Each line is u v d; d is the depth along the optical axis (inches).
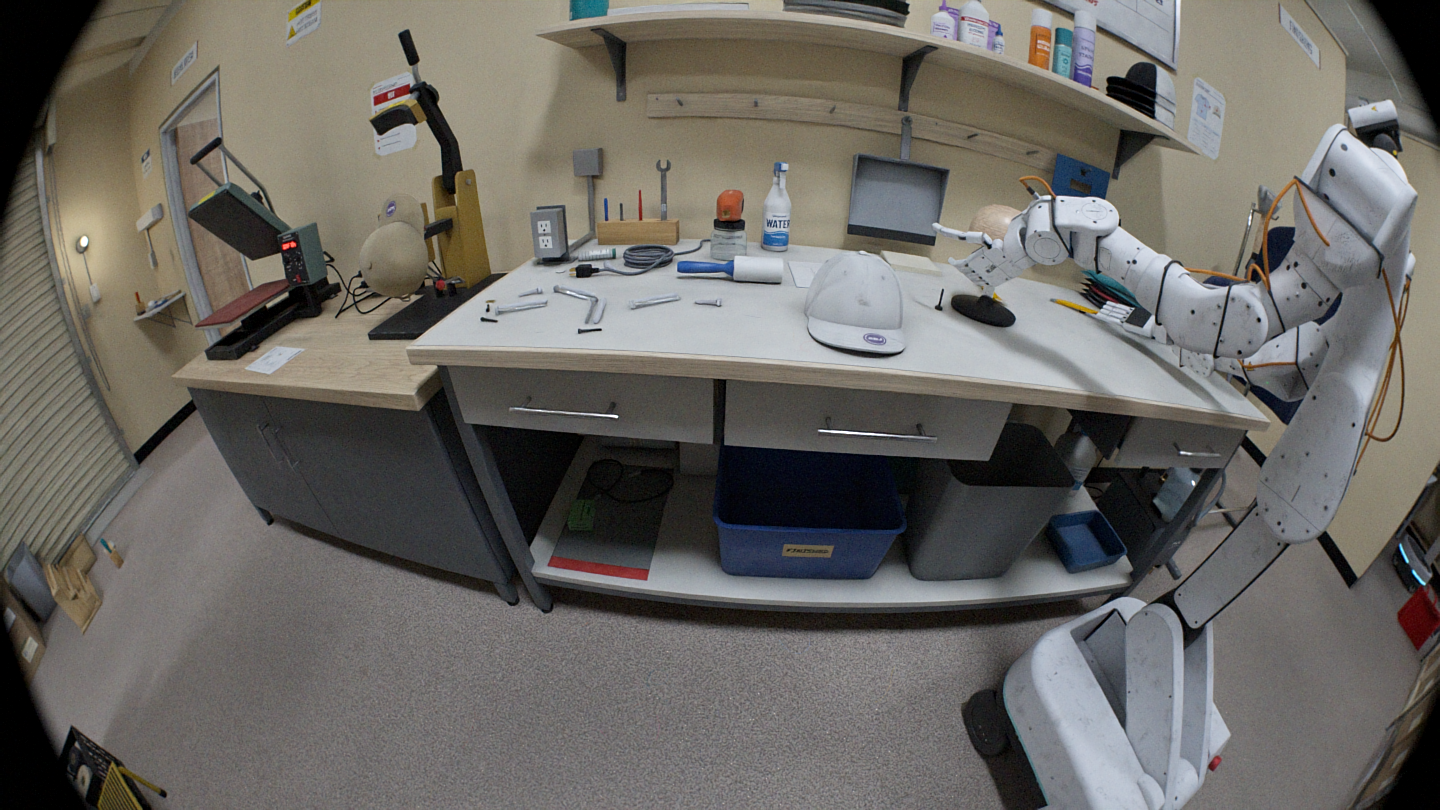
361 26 31.98
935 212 44.93
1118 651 30.42
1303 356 13.65
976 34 29.16
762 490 53.75
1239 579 15.90
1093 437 32.61
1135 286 18.52
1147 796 15.98
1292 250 8.71
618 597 50.41
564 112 42.54
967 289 40.86
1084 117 36.54
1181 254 43.18
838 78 39.29
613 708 38.87
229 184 25.45
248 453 38.48
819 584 43.54
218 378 29.69
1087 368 27.99
